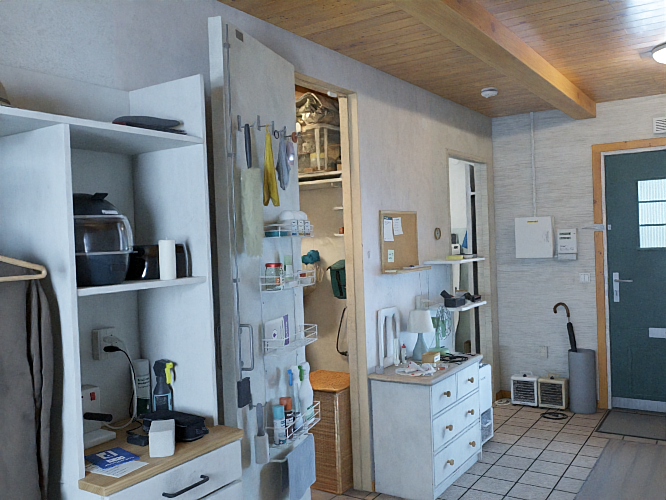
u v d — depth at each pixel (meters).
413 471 3.346
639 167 4.734
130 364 1.952
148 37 2.222
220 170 2.191
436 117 4.359
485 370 4.191
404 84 3.946
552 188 5.091
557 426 4.518
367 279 3.496
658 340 4.704
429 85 4.090
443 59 3.493
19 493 1.445
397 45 3.204
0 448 1.432
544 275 5.151
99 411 1.904
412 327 3.759
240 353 2.209
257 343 2.374
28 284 1.497
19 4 1.822
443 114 4.465
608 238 4.873
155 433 1.690
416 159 4.070
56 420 1.602
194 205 1.974
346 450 3.526
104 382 2.023
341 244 4.059
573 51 3.432
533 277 5.202
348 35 3.016
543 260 5.152
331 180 3.661
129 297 2.113
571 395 4.863
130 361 1.947
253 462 2.310
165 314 2.066
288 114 2.748
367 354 3.478
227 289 2.196
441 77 3.893
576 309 5.021
